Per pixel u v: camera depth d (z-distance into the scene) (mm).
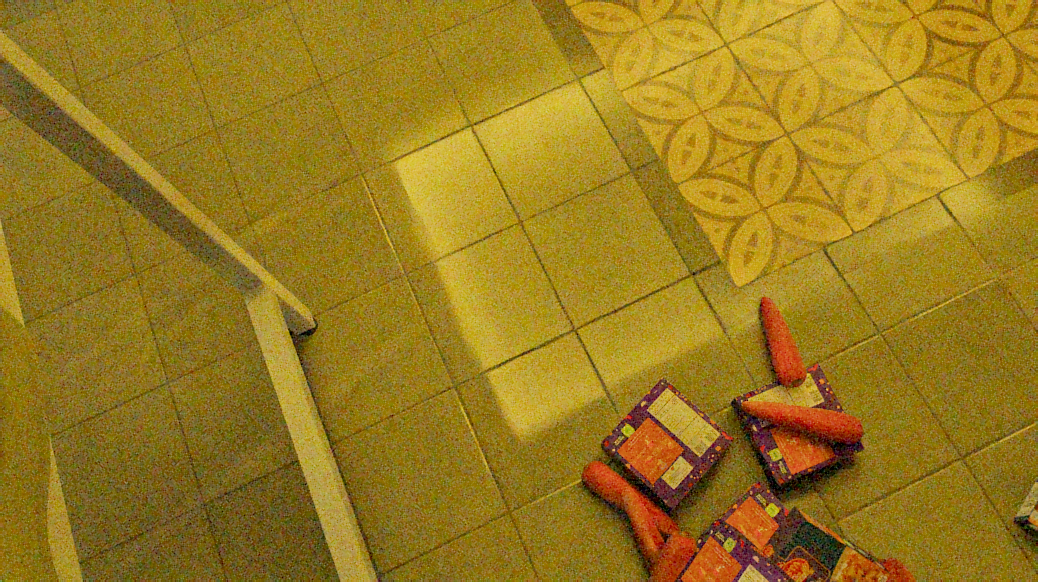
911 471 1051
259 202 1266
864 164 1204
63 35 1412
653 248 1186
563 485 1081
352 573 856
